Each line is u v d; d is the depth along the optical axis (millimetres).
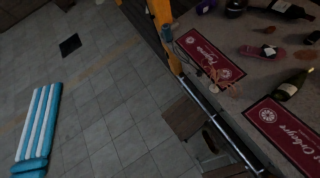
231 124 1493
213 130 1631
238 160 1456
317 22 880
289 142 689
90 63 2667
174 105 1214
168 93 1974
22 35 3831
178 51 1088
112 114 2093
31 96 2761
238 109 810
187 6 2541
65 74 2744
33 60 3231
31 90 2833
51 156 2103
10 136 2492
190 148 1624
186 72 1869
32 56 3307
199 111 1136
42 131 2201
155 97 2005
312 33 823
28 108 2650
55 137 2219
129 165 1739
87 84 2475
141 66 2293
